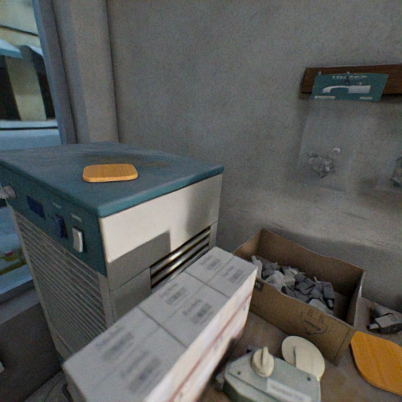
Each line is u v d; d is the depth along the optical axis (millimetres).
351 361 401
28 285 908
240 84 578
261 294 456
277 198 617
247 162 635
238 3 523
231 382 325
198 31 599
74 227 393
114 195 355
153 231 432
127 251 390
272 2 485
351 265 509
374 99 391
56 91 794
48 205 440
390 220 483
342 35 436
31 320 854
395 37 397
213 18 566
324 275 557
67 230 423
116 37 773
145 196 383
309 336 410
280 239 606
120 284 399
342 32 435
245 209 688
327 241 574
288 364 349
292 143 550
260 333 441
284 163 576
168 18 638
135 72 773
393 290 521
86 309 521
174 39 647
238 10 528
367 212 503
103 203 326
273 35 502
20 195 529
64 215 408
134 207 374
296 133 537
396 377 374
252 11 512
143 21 690
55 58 764
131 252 399
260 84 550
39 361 934
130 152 662
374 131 452
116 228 355
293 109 525
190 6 591
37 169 456
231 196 703
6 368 831
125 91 830
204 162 599
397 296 521
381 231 499
